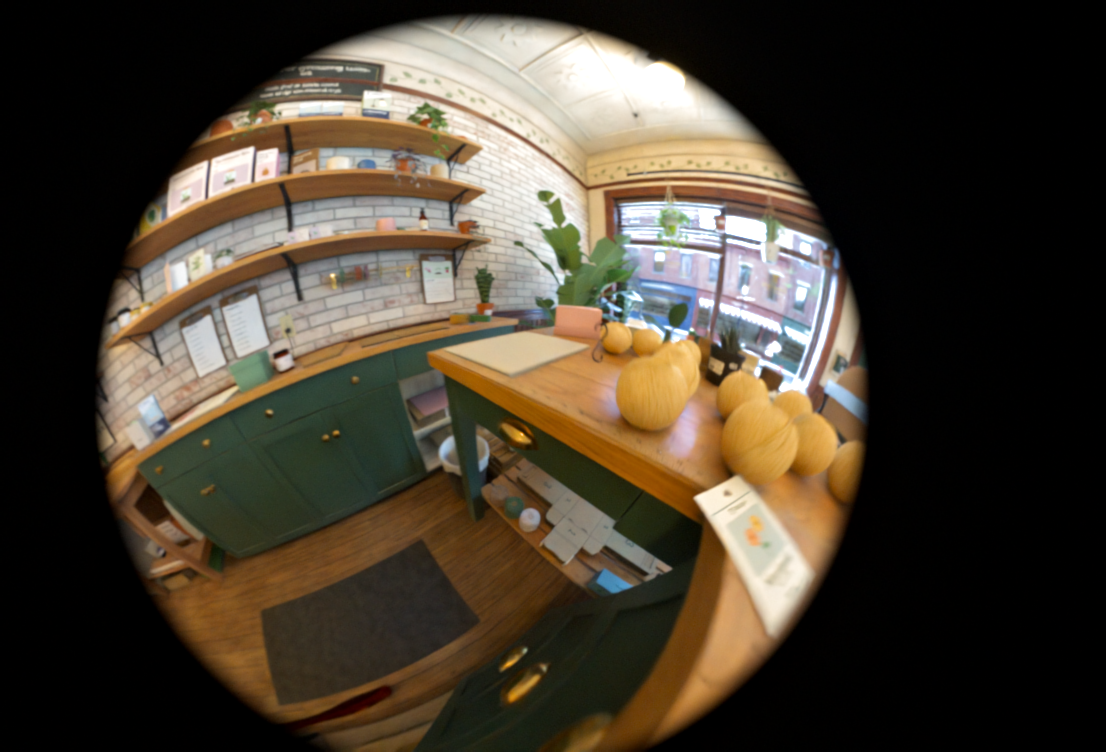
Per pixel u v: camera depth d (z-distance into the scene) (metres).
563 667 0.101
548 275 1.623
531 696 0.071
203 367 0.368
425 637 0.417
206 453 0.297
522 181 1.015
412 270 0.945
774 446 0.051
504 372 0.331
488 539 0.834
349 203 0.560
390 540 0.811
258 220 0.319
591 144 0.866
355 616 0.438
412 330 0.874
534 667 0.121
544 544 0.595
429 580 0.644
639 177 0.915
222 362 0.445
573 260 0.965
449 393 0.553
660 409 0.147
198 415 0.262
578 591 0.551
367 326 0.926
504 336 0.595
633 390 0.167
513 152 0.828
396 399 0.825
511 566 0.707
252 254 0.320
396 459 0.947
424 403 1.110
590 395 0.262
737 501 0.063
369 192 0.566
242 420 0.405
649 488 0.148
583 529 0.621
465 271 1.141
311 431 0.622
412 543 0.808
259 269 0.402
